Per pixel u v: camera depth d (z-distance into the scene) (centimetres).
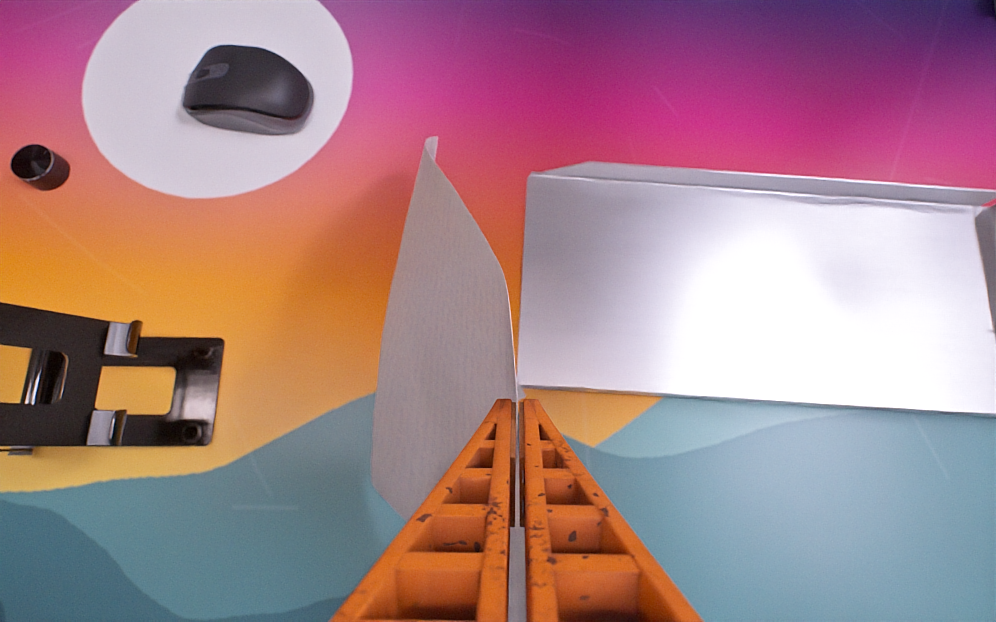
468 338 20.6
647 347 38.0
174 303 37.7
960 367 38.5
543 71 43.6
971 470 36.9
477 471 9.6
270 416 36.0
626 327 38.3
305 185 40.3
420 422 28.4
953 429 37.5
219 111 38.6
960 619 34.5
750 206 41.1
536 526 7.9
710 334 38.4
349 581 33.7
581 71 43.7
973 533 35.8
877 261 40.3
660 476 36.0
